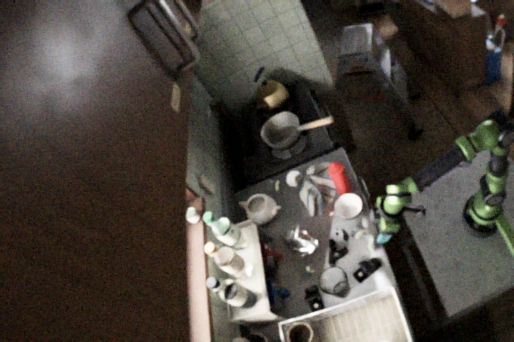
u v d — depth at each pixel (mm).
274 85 1514
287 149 1371
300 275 1044
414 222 1059
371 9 3214
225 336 856
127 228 194
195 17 598
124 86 255
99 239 165
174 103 345
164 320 186
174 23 350
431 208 1057
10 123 124
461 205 1001
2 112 119
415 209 727
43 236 125
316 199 1167
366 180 2064
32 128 140
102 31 243
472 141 569
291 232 1099
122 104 244
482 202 824
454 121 1991
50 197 139
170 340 180
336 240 1066
